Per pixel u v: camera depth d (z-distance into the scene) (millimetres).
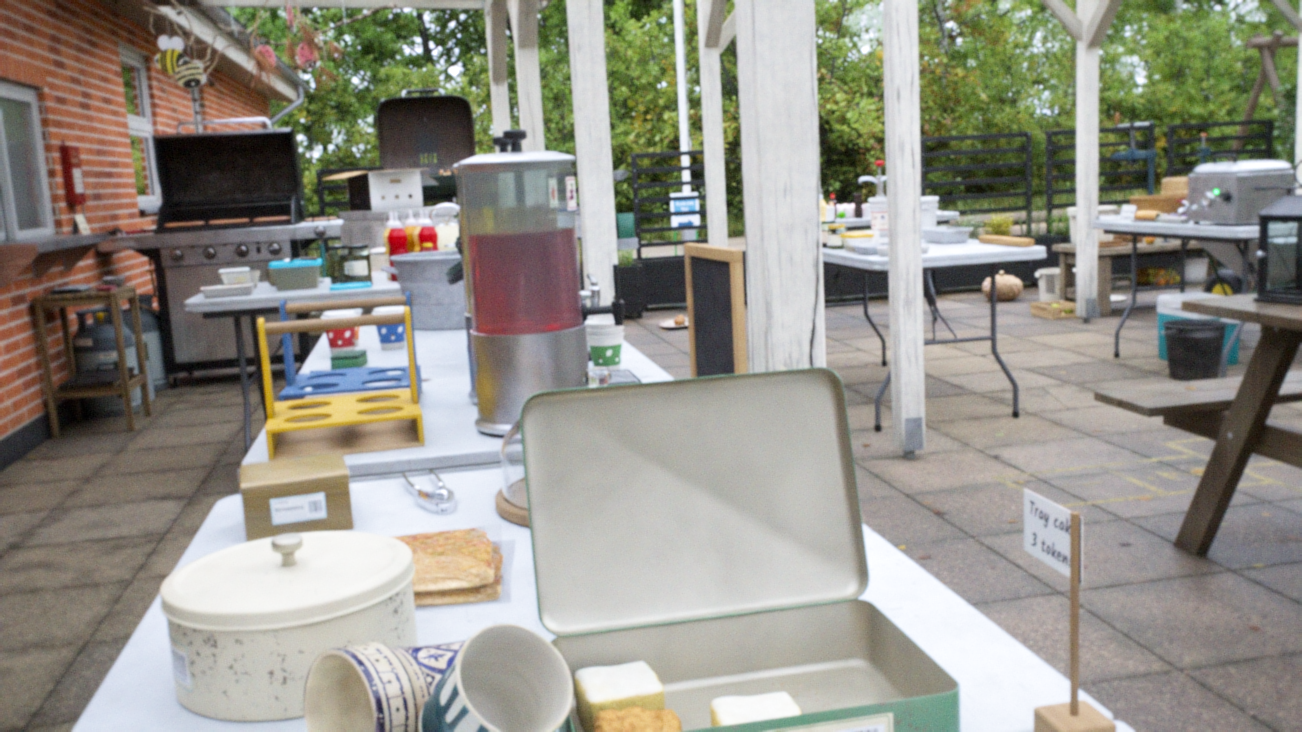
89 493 4692
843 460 970
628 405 950
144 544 3957
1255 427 3024
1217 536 3442
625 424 947
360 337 3177
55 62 6488
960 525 3677
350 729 839
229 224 7246
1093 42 7369
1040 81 25814
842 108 19039
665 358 7254
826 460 970
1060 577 3184
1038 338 7230
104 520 4282
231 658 894
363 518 1441
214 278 7085
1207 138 10439
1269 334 2924
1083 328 7525
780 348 1793
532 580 1186
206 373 7705
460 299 3198
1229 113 23044
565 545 923
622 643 904
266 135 7520
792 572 950
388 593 941
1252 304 2825
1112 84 22411
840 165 21192
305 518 1374
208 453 5299
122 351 5820
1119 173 10326
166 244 6979
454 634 1056
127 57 8408
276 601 902
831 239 5343
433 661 829
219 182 7659
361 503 1510
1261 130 23056
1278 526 3501
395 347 2888
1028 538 836
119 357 5821
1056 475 4177
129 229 7808
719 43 6991
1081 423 4943
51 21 6484
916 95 4273
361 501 1519
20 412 5488
